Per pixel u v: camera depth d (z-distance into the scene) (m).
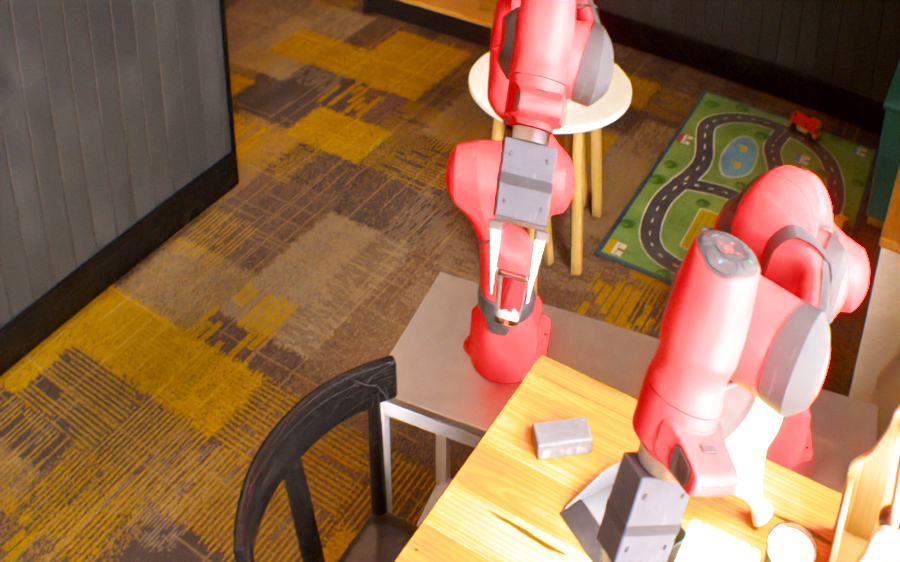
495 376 1.971
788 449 1.783
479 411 1.911
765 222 1.169
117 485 2.635
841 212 3.773
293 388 2.962
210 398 2.917
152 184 3.421
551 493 1.586
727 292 0.911
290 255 3.484
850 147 4.184
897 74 3.712
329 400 1.767
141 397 2.908
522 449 1.660
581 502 1.562
